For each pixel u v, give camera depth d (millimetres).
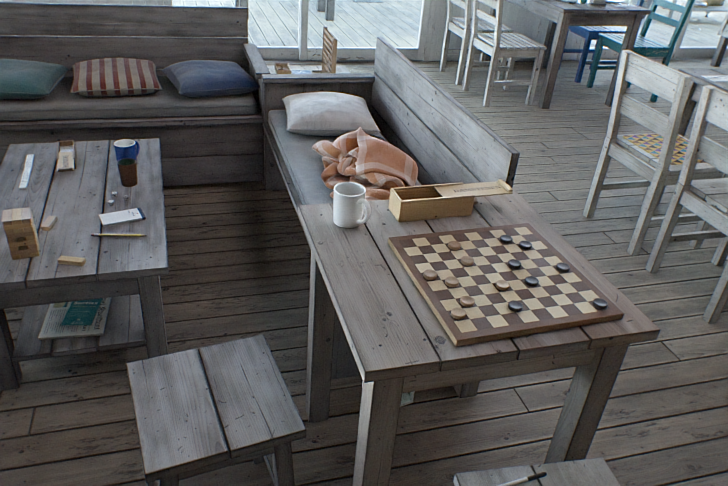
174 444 1337
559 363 1380
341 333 2083
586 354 1389
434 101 2470
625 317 1357
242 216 3119
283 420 1418
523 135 4375
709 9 8327
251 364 1565
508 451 1969
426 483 1845
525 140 4295
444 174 2431
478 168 2152
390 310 1319
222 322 2407
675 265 3014
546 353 1267
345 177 2382
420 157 2660
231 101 3171
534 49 4701
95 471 1799
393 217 1670
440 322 1292
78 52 3337
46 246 1982
